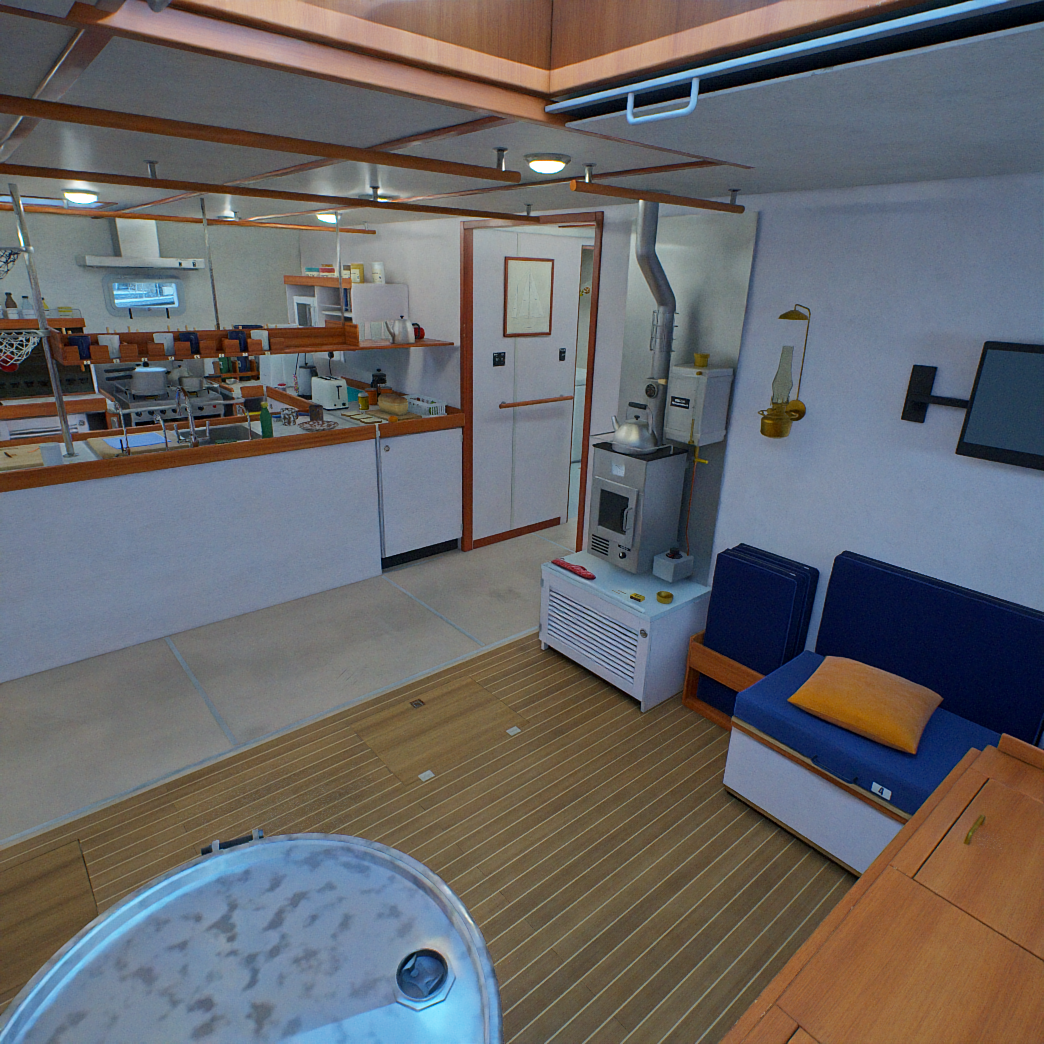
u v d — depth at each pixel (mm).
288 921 986
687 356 2785
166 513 3185
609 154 1736
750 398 2625
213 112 1382
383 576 4068
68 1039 828
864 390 2289
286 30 862
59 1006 865
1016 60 785
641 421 2741
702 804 2364
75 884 1996
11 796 2319
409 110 1321
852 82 887
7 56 1042
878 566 2286
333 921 987
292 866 1077
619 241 2956
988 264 1951
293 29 859
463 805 2332
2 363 2832
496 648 3318
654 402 2805
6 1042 813
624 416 2806
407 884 1050
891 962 1055
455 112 1328
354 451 3733
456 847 2160
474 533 4478
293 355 5037
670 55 942
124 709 2789
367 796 2360
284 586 3693
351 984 901
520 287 4132
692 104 948
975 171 1846
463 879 2046
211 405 4760
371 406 4462
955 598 2106
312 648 3275
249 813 2273
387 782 2428
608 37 1014
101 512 3006
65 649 3071
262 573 3587
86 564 3027
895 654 2283
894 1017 975
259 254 5258
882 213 2135
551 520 4921
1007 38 716
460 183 2365
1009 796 1406
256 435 3680
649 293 2866
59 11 710
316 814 2276
